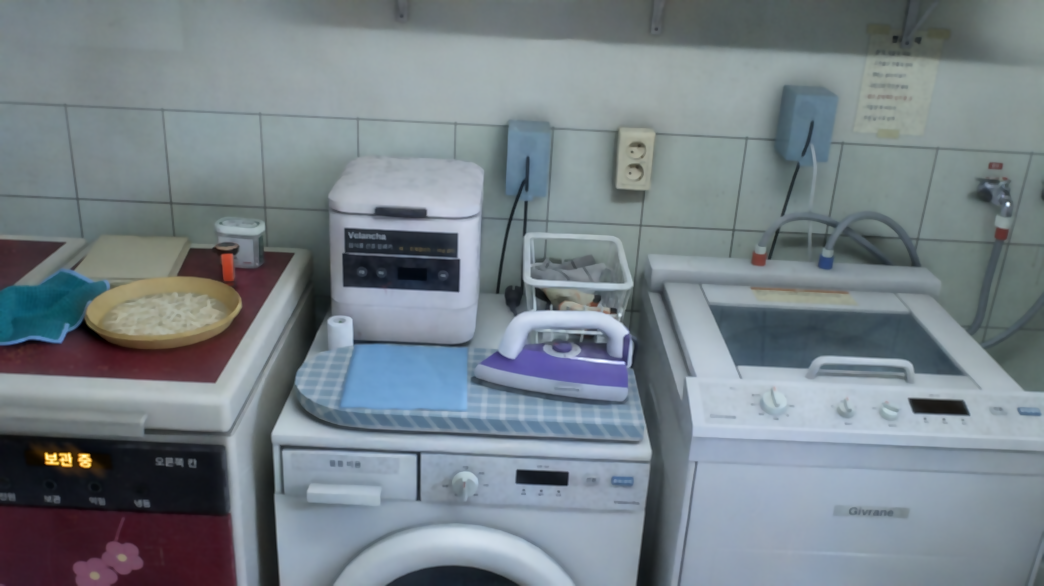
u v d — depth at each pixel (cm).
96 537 149.8
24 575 152.8
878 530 152.6
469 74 193.2
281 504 155.8
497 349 172.4
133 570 152.3
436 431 151.4
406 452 152.6
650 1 187.5
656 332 184.1
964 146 198.5
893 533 152.8
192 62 192.4
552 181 201.8
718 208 204.0
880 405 150.2
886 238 206.5
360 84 194.1
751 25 189.2
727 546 153.9
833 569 155.5
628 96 194.8
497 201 203.6
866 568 155.4
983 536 153.0
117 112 196.4
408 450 151.4
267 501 167.6
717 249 207.6
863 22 188.9
